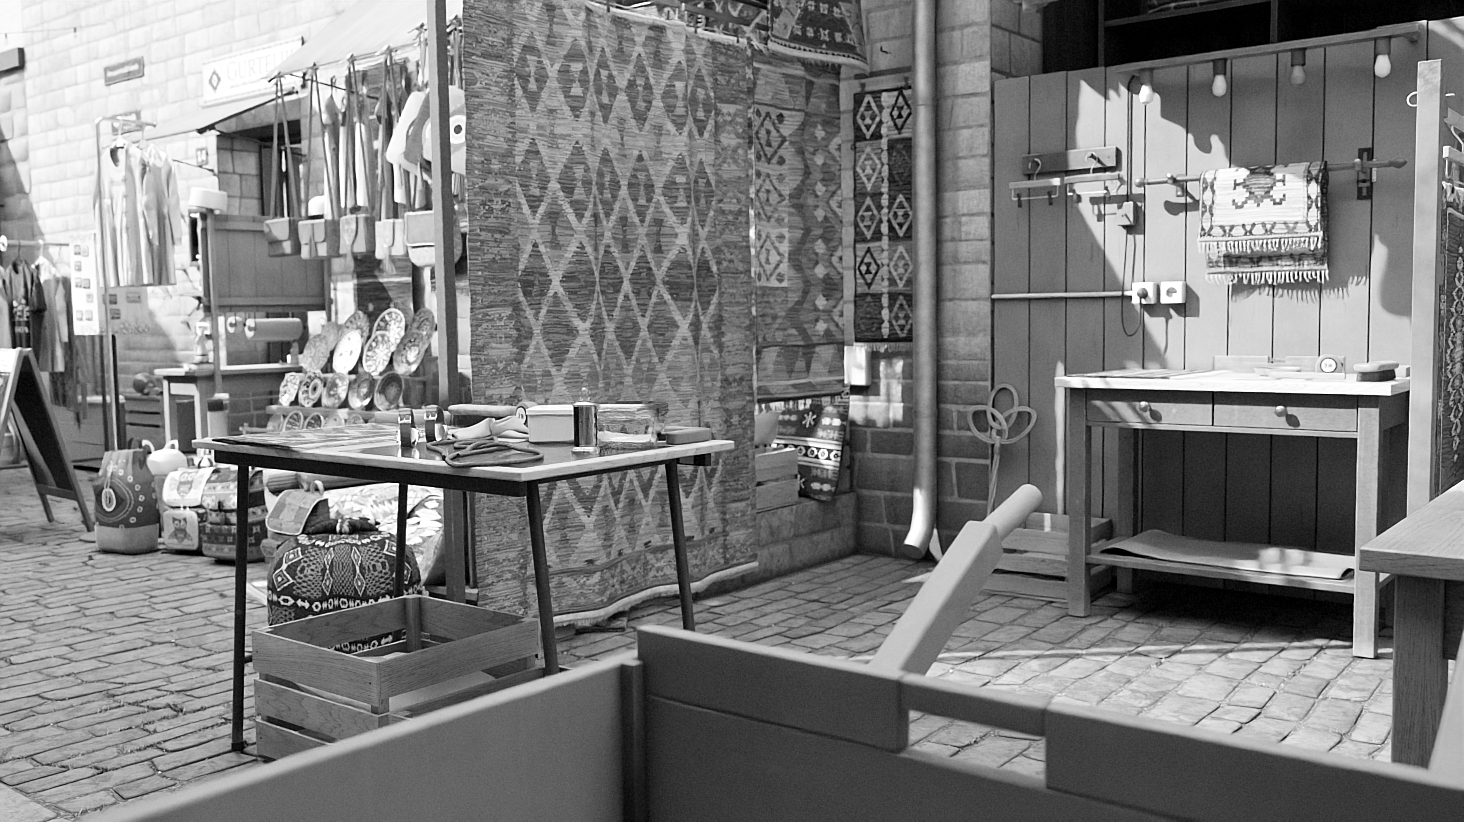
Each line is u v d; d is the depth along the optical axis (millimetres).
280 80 5971
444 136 3480
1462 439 2813
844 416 5056
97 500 5592
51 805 2686
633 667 1139
